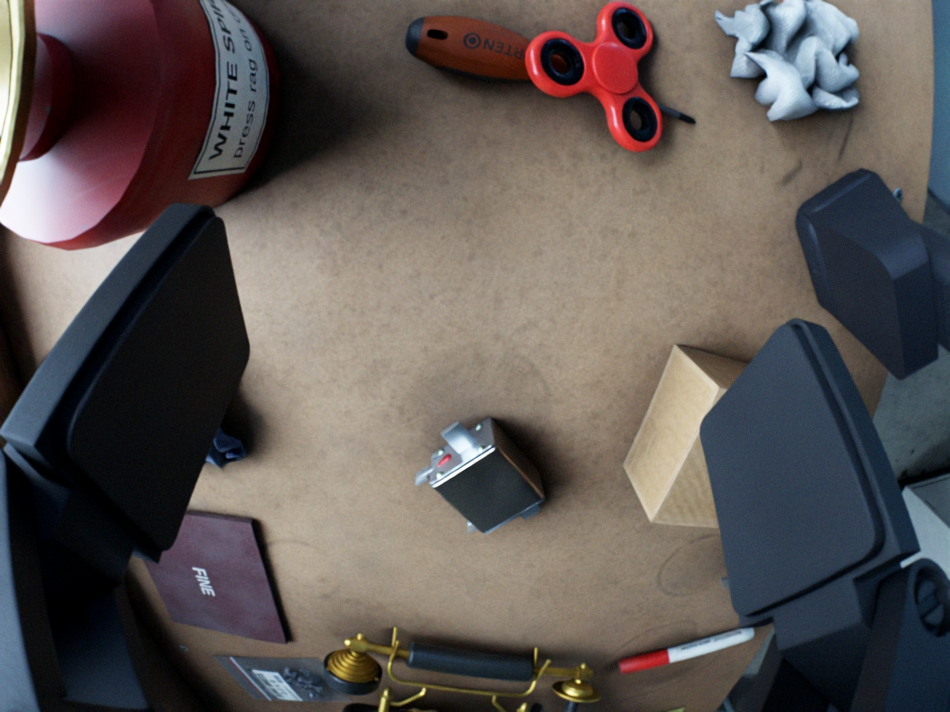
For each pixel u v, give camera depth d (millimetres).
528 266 242
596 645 378
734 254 242
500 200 228
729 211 232
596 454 290
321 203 224
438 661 330
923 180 222
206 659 382
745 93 206
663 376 268
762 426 66
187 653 379
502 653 375
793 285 250
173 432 53
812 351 60
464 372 264
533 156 219
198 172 152
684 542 329
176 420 54
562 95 183
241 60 150
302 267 236
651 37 189
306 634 358
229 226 225
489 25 176
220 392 67
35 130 95
